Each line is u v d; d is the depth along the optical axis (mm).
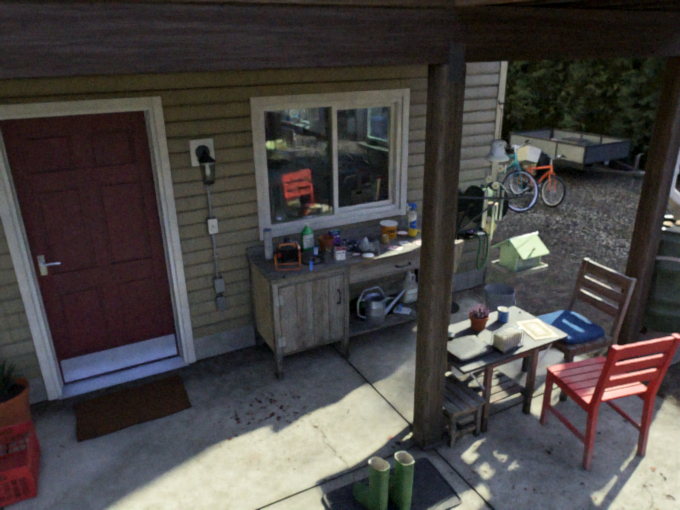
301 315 4046
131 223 3966
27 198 3590
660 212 3771
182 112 3733
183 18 1954
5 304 3594
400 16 2358
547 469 3225
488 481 3145
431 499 3015
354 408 3803
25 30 1745
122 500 3049
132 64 1925
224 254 4224
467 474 3199
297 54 2197
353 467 3267
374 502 2846
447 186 2780
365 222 4765
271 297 3909
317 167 7166
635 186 9580
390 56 2398
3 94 3228
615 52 3061
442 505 2979
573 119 11541
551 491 3065
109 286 4037
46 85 3304
